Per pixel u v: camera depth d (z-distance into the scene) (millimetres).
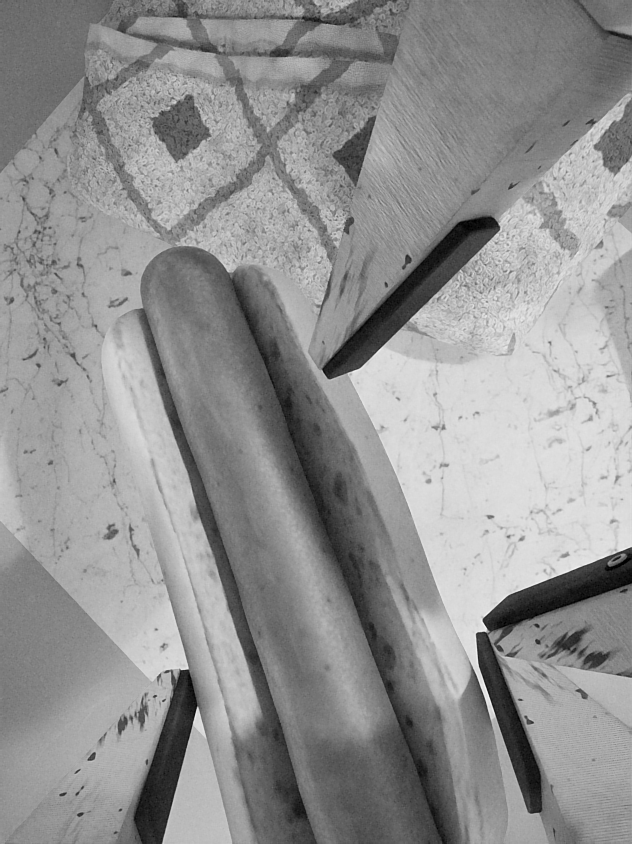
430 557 267
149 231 269
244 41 239
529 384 263
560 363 261
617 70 60
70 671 289
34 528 290
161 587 282
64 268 289
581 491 260
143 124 255
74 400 288
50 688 290
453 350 267
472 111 64
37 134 291
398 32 219
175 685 115
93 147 262
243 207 253
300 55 224
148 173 258
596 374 259
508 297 219
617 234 259
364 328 87
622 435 258
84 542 287
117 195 263
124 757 98
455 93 65
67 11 292
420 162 71
